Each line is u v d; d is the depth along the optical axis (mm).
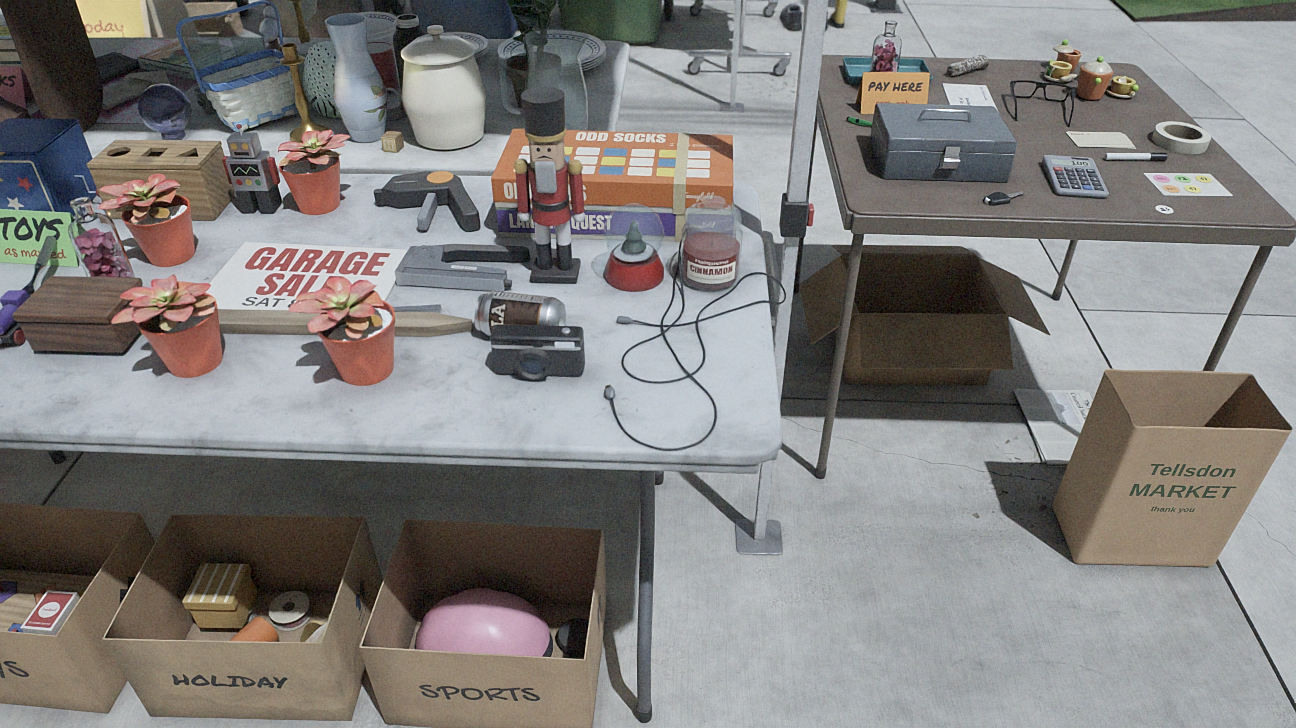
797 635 1827
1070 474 2000
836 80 2227
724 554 1990
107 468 2186
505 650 1692
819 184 3349
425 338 1353
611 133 1656
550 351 1253
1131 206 1735
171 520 1749
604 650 1799
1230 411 1908
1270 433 1718
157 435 1189
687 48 4473
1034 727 1668
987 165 1784
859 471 2190
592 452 1173
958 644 1810
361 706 1699
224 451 1205
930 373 2420
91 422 1204
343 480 2160
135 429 1194
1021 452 2242
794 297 2770
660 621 1853
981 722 1677
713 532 2039
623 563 1969
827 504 2106
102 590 1649
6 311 1323
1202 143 1909
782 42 4549
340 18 1784
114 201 1441
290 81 1924
